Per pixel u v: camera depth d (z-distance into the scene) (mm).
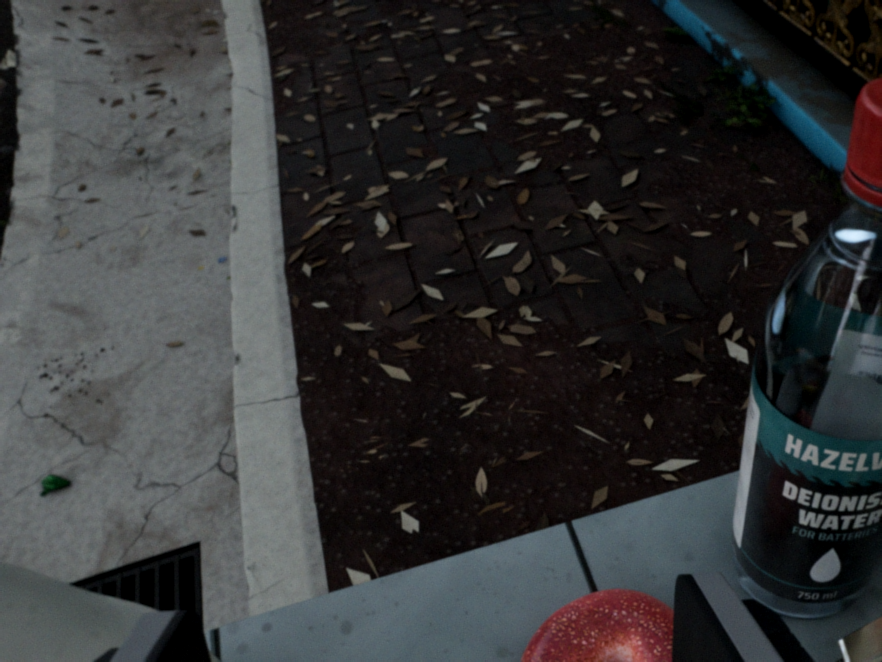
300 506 981
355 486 992
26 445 1336
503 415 1052
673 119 1486
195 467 1282
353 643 401
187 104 2073
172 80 2160
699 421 1034
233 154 1511
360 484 993
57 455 1317
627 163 1397
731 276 1198
